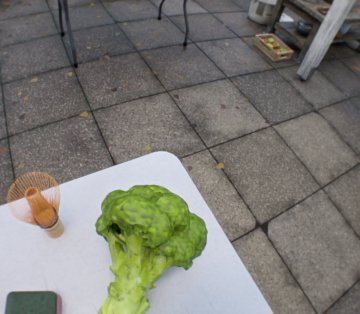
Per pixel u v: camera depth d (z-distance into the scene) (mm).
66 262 350
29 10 2188
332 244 1231
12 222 368
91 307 321
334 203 1380
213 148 1482
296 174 1459
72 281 336
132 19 2238
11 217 372
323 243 1229
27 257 344
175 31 2192
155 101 1637
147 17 2293
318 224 1290
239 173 1408
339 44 2671
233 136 1556
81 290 332
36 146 1331
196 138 1507
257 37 2195
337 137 1705
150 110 1586
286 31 2249
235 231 1214
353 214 1353
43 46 1857
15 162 1258
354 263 1182
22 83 1595
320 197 1390
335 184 1459
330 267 1158
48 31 1991
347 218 1332
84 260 356
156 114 1573
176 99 1672
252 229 1233
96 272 349
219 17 2498
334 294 1082
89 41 1951
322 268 1152
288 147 1572
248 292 359
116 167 451
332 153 1605
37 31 1979
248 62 2062
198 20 2385
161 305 336
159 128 1513
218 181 1361
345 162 1578
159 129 1508
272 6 2379
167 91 1713
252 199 1326
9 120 1407
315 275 1128
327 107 1888
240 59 2069
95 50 1886
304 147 1594
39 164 1273
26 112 1457
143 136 1464
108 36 2021
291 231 1249
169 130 1514
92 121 1478
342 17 1544
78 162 1312
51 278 334
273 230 1241
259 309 346
